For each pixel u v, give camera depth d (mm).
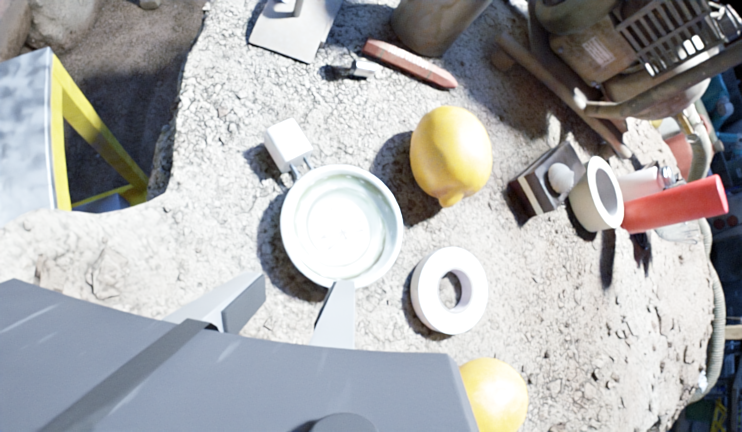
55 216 107
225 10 238
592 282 383
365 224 242
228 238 201
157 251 172
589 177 369
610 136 448
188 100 209
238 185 213
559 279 349
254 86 236
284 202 204
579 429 272
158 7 1068
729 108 1418
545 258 345
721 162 1953
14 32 535
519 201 346
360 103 280
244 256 203
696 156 512
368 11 319
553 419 281
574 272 368
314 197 227
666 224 352
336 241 228
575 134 464
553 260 351
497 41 366
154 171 250
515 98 402
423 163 241
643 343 398
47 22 664
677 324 484
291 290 213
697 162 524
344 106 272
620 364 340
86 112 387
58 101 289
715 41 226
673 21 243
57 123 282
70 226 114
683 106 351
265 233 214
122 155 562
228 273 195
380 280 245
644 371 367
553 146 417
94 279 124
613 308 399
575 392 296
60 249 107
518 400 193
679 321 491
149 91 993
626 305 422
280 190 227
